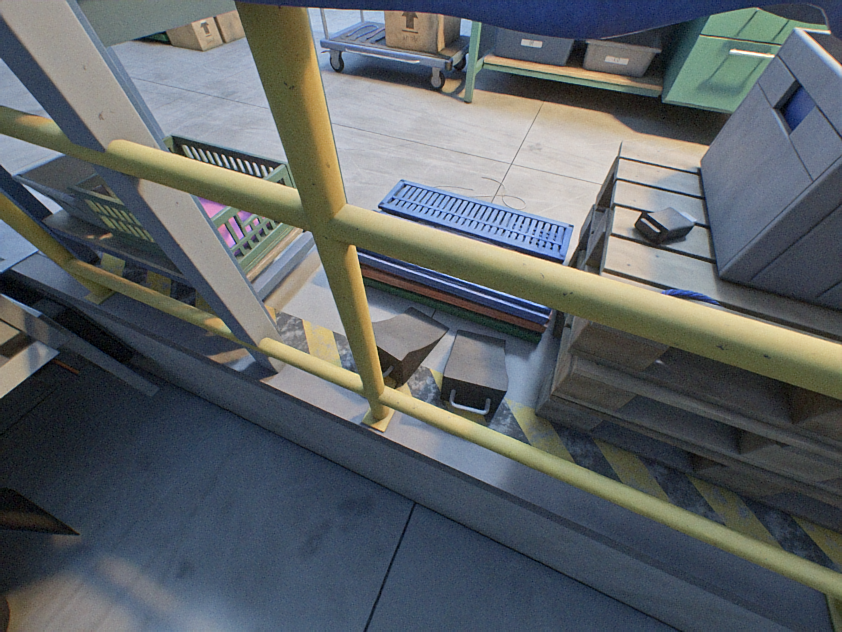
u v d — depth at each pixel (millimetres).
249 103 1794
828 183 379
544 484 685
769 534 641
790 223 422
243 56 2256
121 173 390
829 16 103
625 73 1691
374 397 645
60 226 878
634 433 736
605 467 708
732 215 531
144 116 458
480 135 1633
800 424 487
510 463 708
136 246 822
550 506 661
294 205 314
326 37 1969
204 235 512
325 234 317
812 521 649
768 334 230
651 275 523
